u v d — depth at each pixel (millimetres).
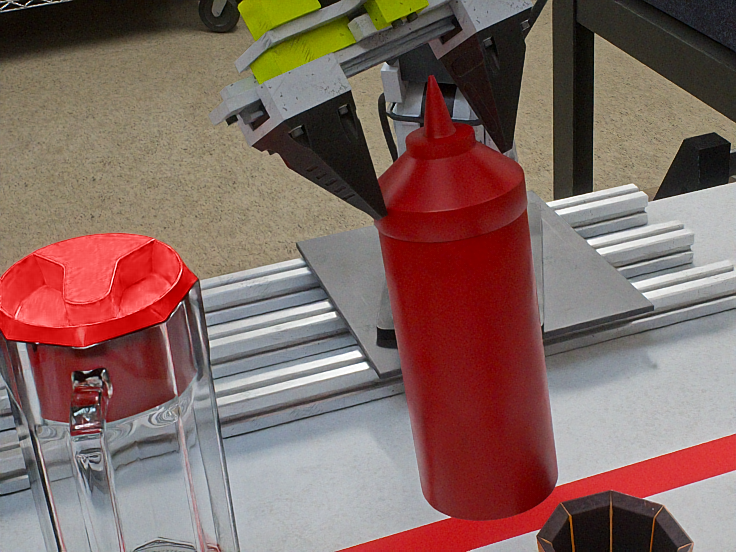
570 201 1231
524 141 3181
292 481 952
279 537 901
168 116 3471
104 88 3678
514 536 885
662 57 1920
